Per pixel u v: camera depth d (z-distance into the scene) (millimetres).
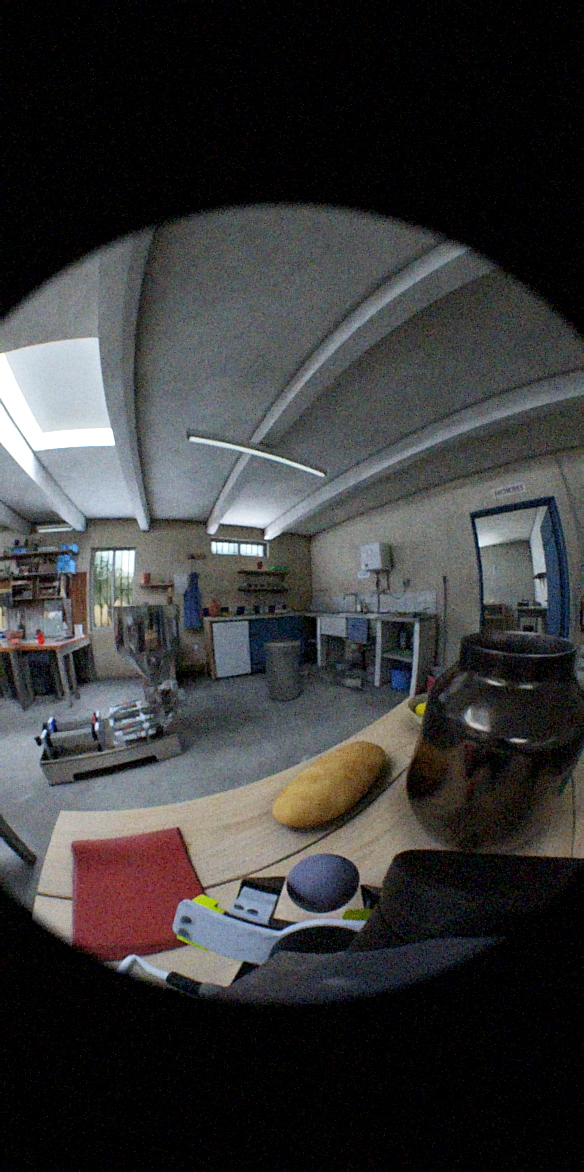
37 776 445
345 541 3417
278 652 2096
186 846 146
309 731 1516
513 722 96
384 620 2175
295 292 263
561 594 910
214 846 155
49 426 648
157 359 526
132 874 73
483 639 227
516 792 65
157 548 2808
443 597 1997
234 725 1618
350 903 70
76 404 630
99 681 2202
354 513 3070
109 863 72
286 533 4021
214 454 1571
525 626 2750
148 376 619
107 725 1062
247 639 2976
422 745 194
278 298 297
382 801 224
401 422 1109
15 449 455
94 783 647
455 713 154
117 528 2452
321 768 269
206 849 148
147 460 1433
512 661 119
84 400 639
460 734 136
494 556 3850
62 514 1521
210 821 199
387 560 2587
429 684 1744
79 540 2126
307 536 4290
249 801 250
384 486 2163
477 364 377
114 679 2374
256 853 152
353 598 3325
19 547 1423
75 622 2114
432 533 2085
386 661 2324
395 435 1273
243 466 1558
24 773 393
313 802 208
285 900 83
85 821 118
